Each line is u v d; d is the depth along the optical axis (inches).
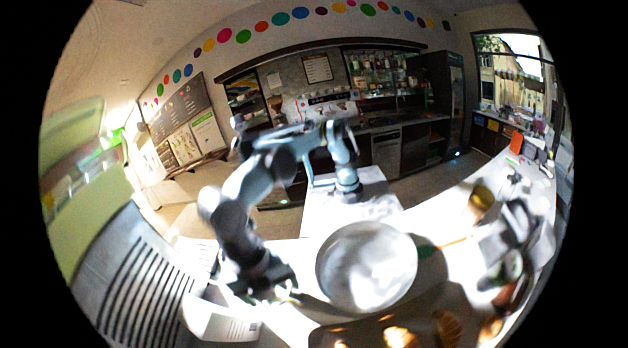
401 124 52.68
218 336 2.72
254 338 4.88
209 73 57.62
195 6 19.61
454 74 41.31
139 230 5.24
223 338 2.86
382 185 26.53
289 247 16.60
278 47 54.81
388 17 40.50
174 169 88.11
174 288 5.68
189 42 43.43
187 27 30.28
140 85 41.32
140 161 82.48
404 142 57.82
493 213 5.96
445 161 62.63
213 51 50.97
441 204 13.53
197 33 40.64
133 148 73.67
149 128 66.43
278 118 62.53
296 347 4.50
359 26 47.10
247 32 48.05
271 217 71.88
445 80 41.74
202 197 4.46
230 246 4.29
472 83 42.31
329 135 14.35
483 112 38.62
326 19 46.15
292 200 72.68
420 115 57.18
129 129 62.82
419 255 9.48
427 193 52.18
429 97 61.66
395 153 61.42
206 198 4.31
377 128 54.02
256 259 5.12
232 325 4.38
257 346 4.31
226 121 73.09
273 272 5.47
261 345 4.49
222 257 5.22
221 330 3.32
